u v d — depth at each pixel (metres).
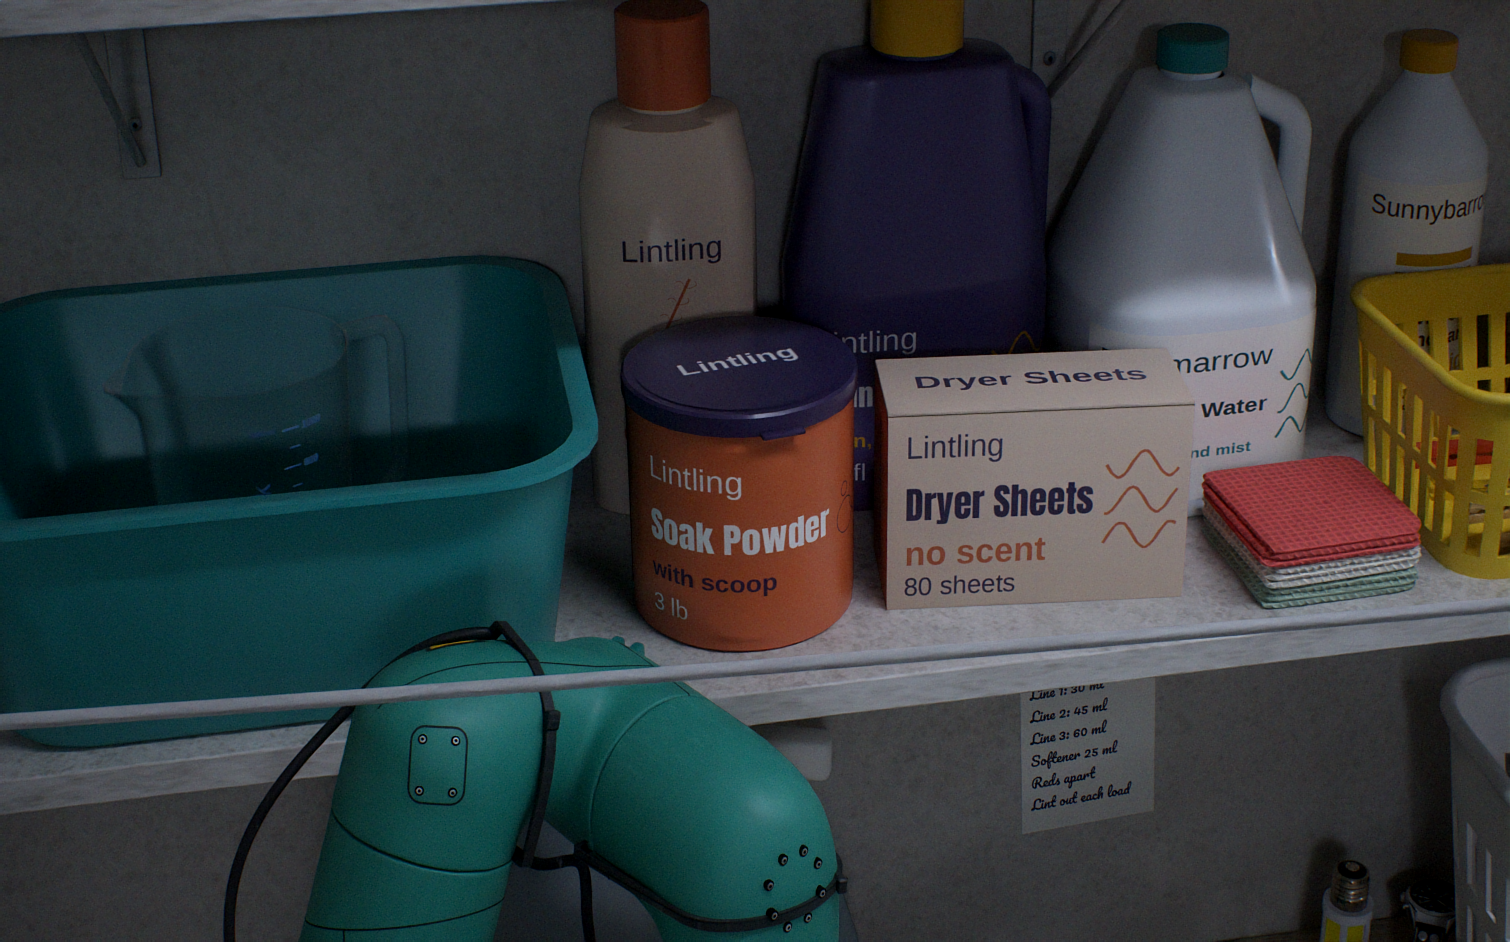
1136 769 1.587
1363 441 1.356
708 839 0.872
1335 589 1.235
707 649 1.204
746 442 1.150
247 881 1.489
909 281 1.288
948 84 1.259
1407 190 1.345
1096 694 1.556
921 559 1.226
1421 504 1.285
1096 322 1.294
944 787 1.564
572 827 0.933
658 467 1.174
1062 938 1.636
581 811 0.922
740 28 1.324
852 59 1.272
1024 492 1.214
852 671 1.182
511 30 1.299
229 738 1.135
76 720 0.534
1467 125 1.349
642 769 0.900
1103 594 1.242
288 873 1.493
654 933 1.421
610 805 0.907
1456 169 1.340
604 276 1.282
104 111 1.274
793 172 1.365
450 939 0.895
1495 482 1.226
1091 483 1.214
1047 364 1.243
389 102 1.302
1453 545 1.259
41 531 1.044
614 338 1.295
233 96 1.284
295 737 1.135
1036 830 1.592
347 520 1.084
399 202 1.327
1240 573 1.254
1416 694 1.609
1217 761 1.599
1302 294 1.294
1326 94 1.411
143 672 1.107
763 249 1.381
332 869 0.898
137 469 1.332
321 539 1.087
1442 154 1.338
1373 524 1.233
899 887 1.591
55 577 1.070
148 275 1.316
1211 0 1.372
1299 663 1.579
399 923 0.886
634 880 0.898
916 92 1.256
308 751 0.921
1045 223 1.337
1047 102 1.305
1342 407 1.423
